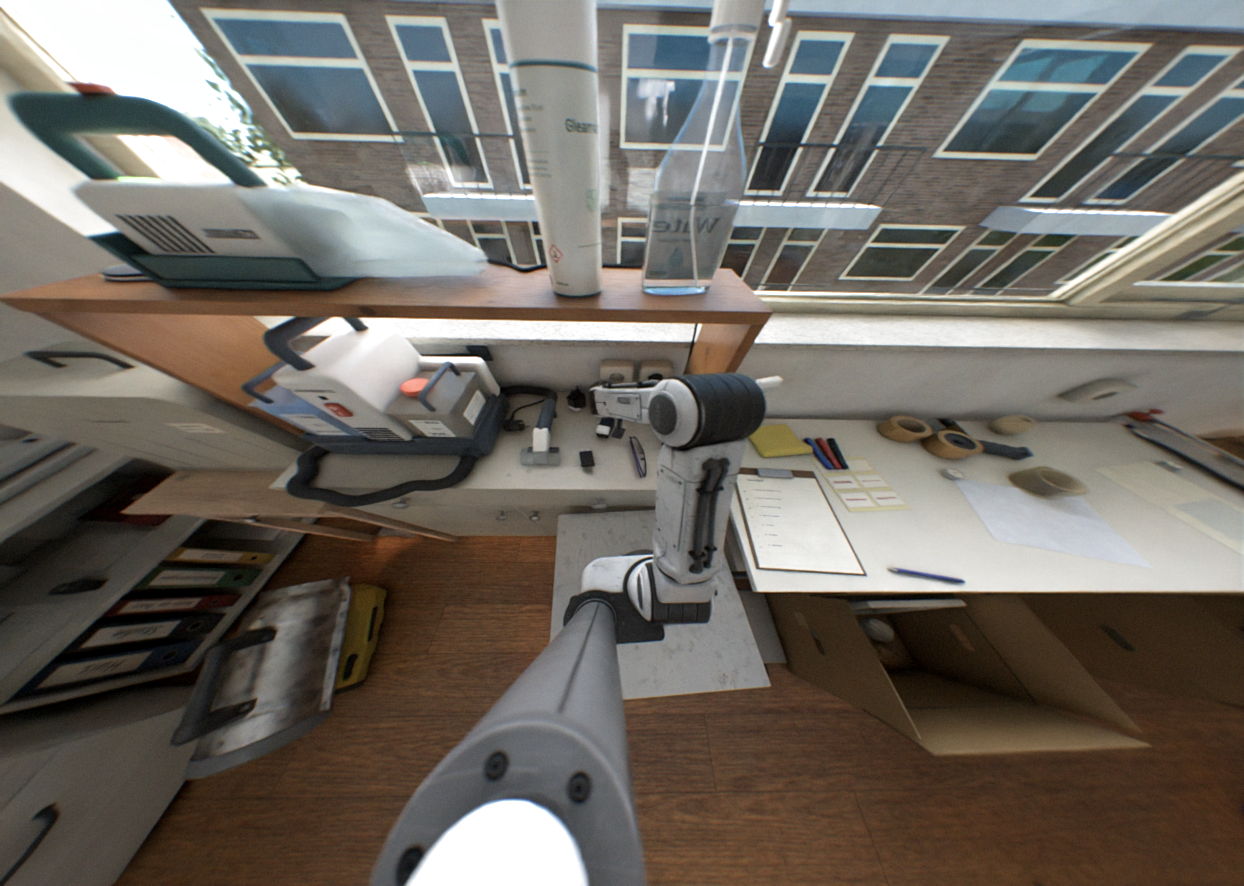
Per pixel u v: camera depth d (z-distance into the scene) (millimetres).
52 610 716
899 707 584
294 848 689
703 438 165
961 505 644
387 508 716
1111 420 912
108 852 622
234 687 669
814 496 649
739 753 813
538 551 1211
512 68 186
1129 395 787
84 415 465
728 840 710
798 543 569
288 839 698
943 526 606
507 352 638
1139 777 797
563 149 213
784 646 972
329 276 330
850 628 702
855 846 707
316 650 767
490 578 1131
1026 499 659
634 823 54
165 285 317
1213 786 788
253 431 521
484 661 948
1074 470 725
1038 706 674
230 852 683
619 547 605
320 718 719
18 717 672
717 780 777
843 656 727
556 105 193
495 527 989
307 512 628
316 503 644
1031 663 699
